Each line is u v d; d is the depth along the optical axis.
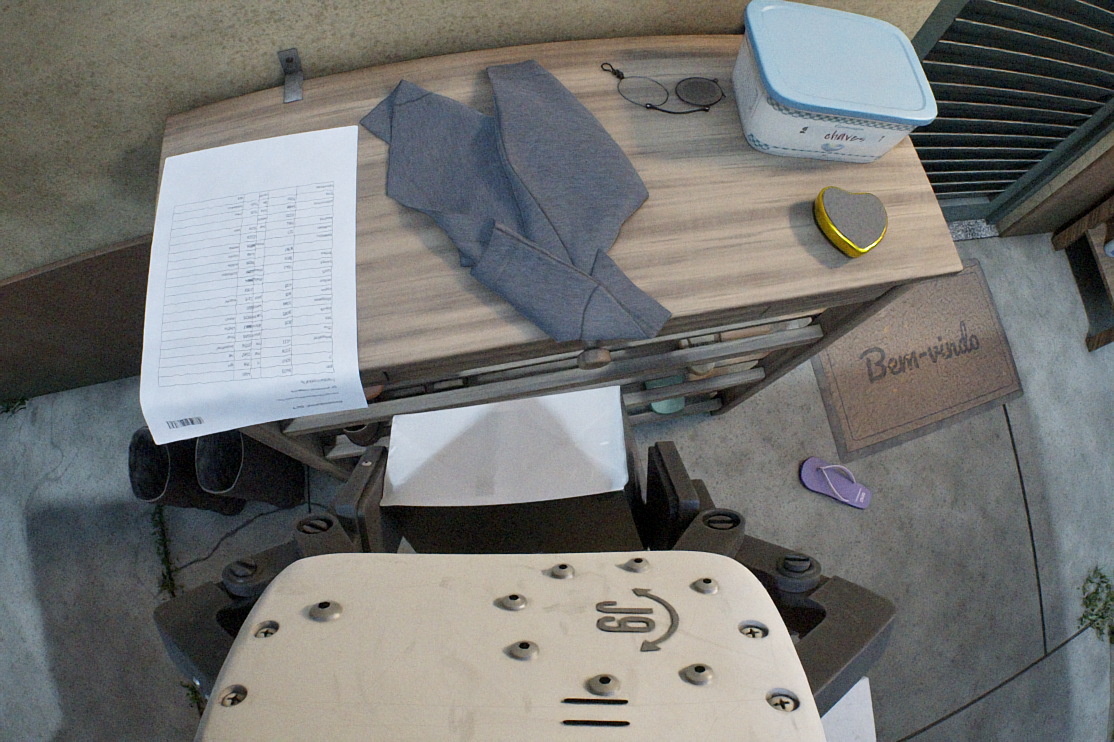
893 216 0.635
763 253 0.601
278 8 0.513
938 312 1.519
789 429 1.398
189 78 0.555
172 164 0.562
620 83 0.640
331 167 0.578
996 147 1.197
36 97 0.472
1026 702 1.255
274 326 0.530
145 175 0.675
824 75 0.549
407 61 0.622
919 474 1.402
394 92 0.606
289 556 0.145
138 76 0.521
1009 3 0.748
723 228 0.604
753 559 0.147
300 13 0.530
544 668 0.091
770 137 0.603
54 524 1.130
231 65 0.562
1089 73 0.922
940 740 1.215
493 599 0.110
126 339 1.070
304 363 0.522
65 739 0.970
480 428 0.184
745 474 1.359
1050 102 1.049
